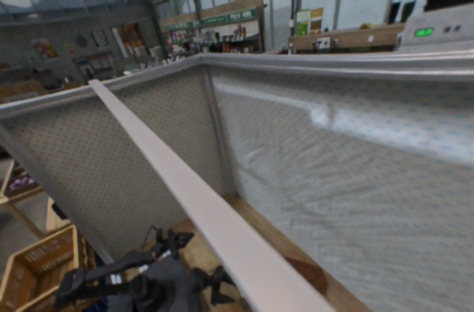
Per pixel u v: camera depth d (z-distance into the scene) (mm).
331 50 3279
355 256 942
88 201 1240
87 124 1098
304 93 782
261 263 168
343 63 595
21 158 1006
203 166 1547
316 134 815
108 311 1130
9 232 3224
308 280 1135
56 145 1072
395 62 511
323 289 1104
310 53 3550
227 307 1119
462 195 565
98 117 1109
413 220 679
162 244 1012
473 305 675
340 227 933
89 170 1181
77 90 999
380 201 731
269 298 149
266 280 158
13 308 1489
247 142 1257
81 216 1238
